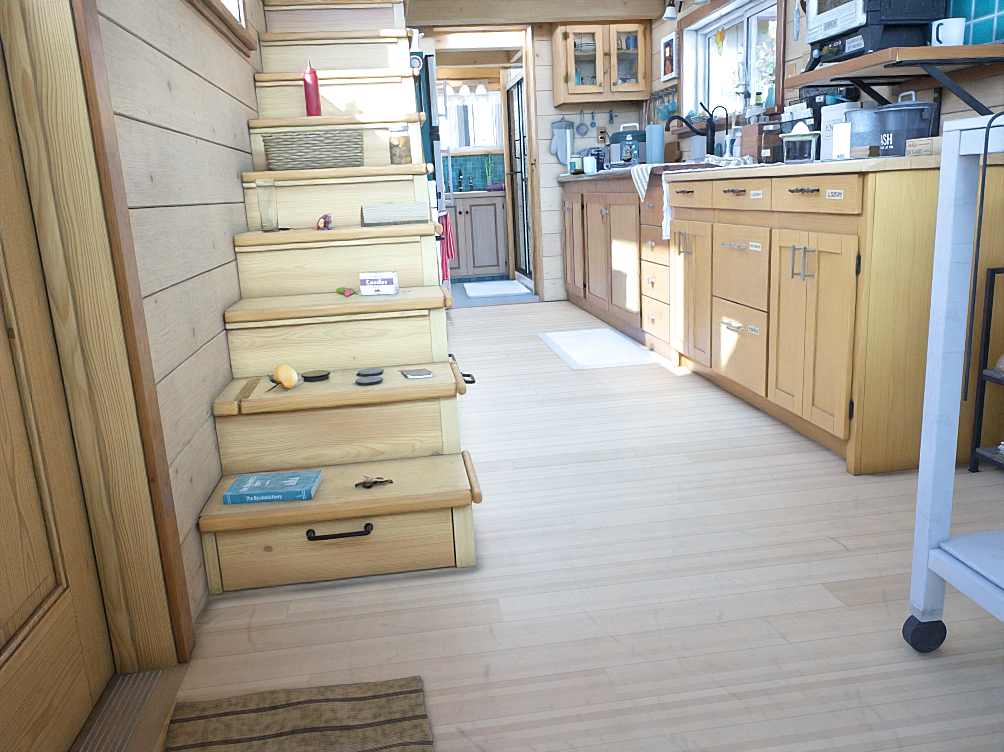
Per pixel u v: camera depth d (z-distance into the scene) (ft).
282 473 6.188
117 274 4.353
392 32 10.559
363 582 5.818
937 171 6.812
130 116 4.862
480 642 4.966
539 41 18.122
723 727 4.081
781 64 11.839
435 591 5.631
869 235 6.853
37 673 3.839
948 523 4.408
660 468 7.800
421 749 3.964
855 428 7.251
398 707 4.333
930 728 3.993
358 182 8.531
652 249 12.572
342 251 7.834
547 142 18.638
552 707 4.310
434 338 7.280
